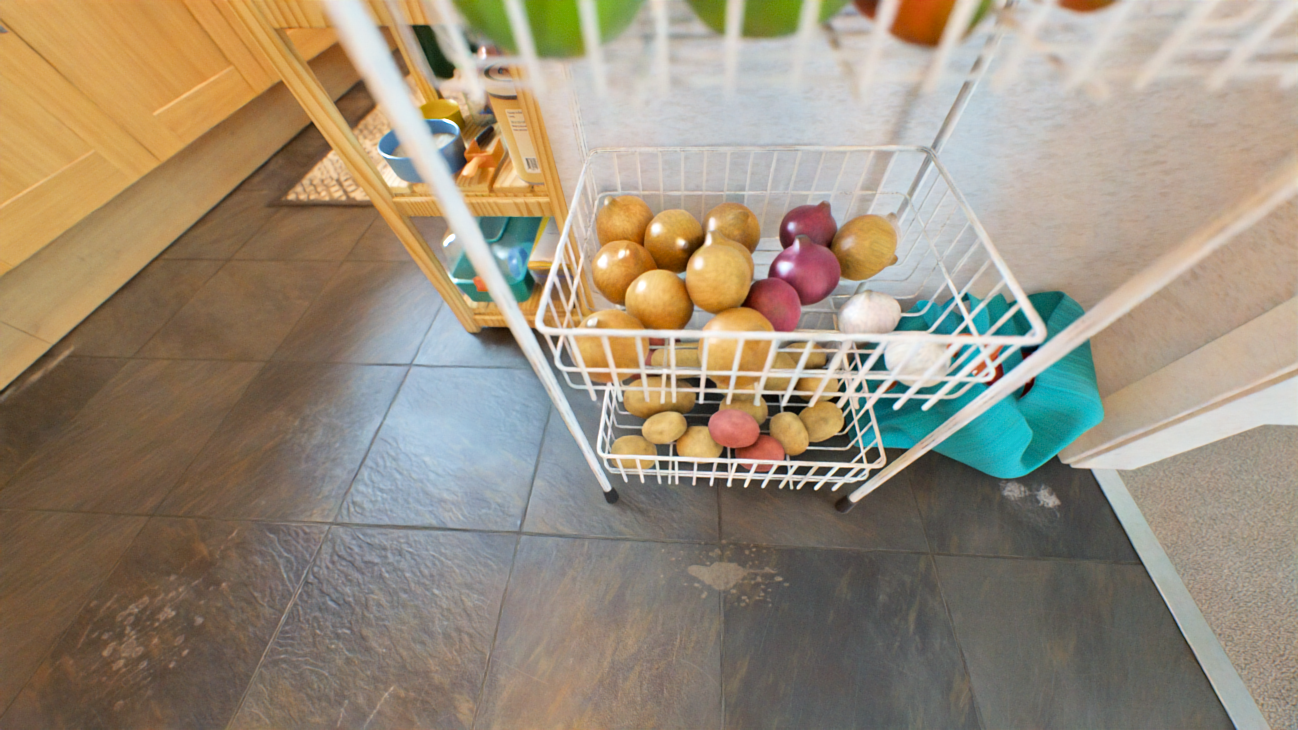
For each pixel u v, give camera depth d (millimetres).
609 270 386
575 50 163
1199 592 552
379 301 927
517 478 676
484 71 495
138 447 734
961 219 504
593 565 597
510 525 633
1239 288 459
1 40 777
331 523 644
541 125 490
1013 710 489
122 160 946
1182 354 511
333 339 866
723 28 171
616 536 619
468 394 774
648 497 651
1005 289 599
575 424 410
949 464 665
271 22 418
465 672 529
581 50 164
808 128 422
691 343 608
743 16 160
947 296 618
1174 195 463
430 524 638
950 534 604
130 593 596
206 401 786
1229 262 469
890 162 421
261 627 566
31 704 525
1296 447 661
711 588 574
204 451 725
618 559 600
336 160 1295
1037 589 560
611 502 640
